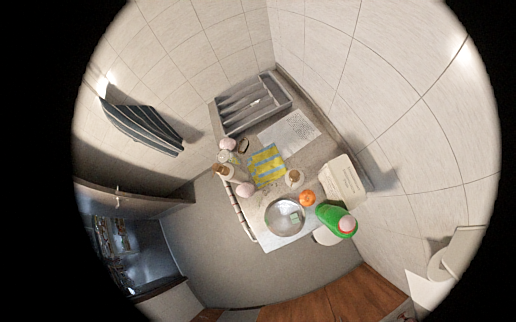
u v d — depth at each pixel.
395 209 0.323
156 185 0.971
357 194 0.303
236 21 0.376
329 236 0.750
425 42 0.069
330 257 1.034
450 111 0.085
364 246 0.762
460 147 0.078
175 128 0.680
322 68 0.376
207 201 1.317
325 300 0.614
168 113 0.560
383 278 0.506
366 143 0.371
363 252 0.839
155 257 0.953
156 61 0.293
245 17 0.376
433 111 0.121
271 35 0.525
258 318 0.537
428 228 0.171
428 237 0.166
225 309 0.727
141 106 0.380
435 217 0.149
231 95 0.671
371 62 0.203
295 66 0.529
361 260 0.967
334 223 0.250
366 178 0.430
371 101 0.271
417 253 0.206
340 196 0.313
